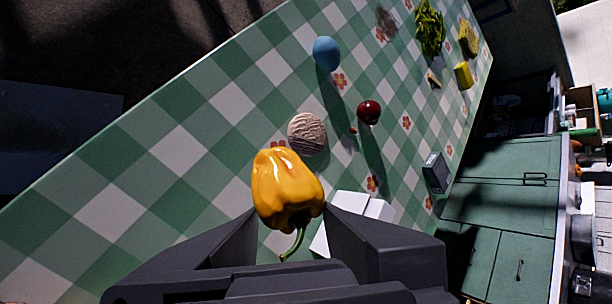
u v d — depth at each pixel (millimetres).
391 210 407
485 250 1427
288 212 112
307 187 113
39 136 568
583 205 1645
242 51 412
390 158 612
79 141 803
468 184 1861
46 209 256
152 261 62
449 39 889
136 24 942
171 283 50
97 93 844
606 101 1830
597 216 1555
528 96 2499
